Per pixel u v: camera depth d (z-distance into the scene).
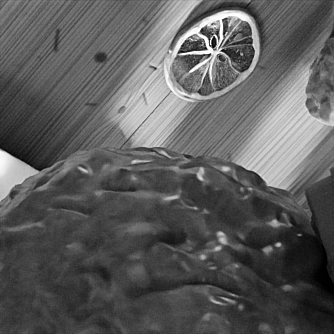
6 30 0.350
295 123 0.458
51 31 0.359
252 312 0.082
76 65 0.376
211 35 0.396
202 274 0.083
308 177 0.491
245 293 0.083
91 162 0.097
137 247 0.084
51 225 0.090
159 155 0.100
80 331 0.082
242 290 0.083
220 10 0.387
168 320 0.080
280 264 0.089
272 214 0.094
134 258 0.084
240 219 0.091
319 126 0.468
